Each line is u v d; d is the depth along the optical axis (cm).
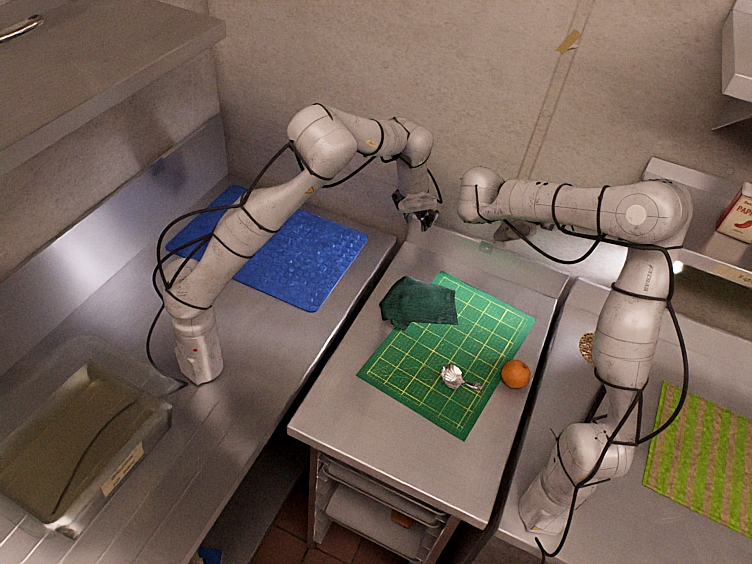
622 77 115.3
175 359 134.7
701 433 132.9
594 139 126.4
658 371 145.0
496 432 128.9
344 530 197.8
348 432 125.7
